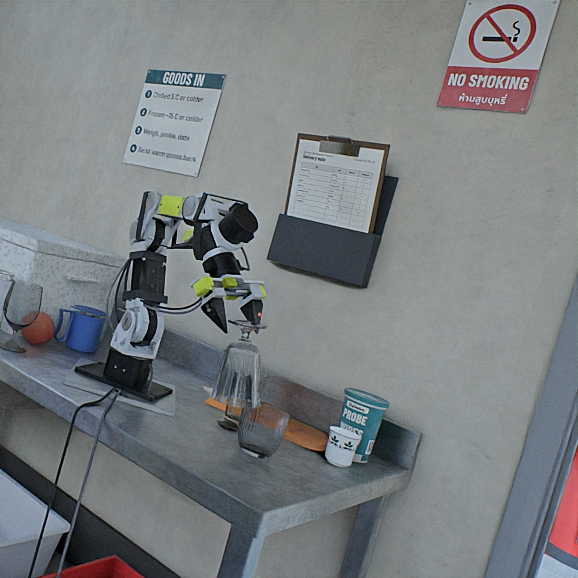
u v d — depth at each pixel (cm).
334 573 146.9
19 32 255.5
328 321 156.7
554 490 126.7
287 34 176.3
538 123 134.1
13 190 243.0
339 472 122.7
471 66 143.8
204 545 169.1
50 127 234.6
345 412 134.7
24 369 132.9
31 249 158.1
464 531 131.7
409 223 147.9
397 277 147.8
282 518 97.9
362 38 162.0
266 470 112.2
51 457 209.5
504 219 135.5
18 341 155.5
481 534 129.7
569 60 132.2
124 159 207.9
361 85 160.3
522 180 134.5
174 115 197.3
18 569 170.9
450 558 132.5
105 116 217.1
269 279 168.6
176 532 175.2
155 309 135.6
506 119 138.1
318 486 111.4
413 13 154.6
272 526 96.0
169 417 127.6
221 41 190.4
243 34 185.7
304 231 160.4
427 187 146.5
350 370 151.5
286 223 163.9
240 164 179.7
